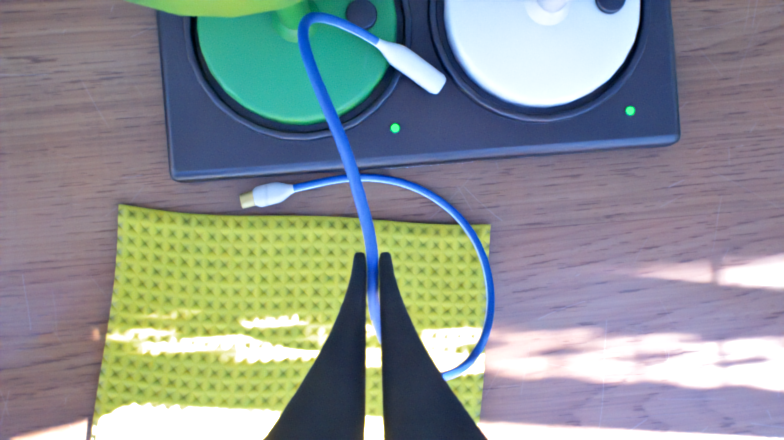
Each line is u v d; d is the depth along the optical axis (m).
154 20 0.290
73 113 0.289
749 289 0.302
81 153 0.289
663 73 0.286
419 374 0.144
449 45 0.282
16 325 0.288
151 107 0.290
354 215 0.294
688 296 0.301
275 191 0.285
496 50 0.269
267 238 0.287
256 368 0.288
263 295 0.289
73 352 0.289
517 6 0.267
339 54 0.265
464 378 0.292
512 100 0.276
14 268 0.288
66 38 0.288
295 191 0.287
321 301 0.290
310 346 0.290
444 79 0.274
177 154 0.277
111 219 0.289
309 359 0.290
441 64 0.280
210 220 0.287
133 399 0.286
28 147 0.288
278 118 0.268
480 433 0.129
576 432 0.299
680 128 0.301
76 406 0.289
